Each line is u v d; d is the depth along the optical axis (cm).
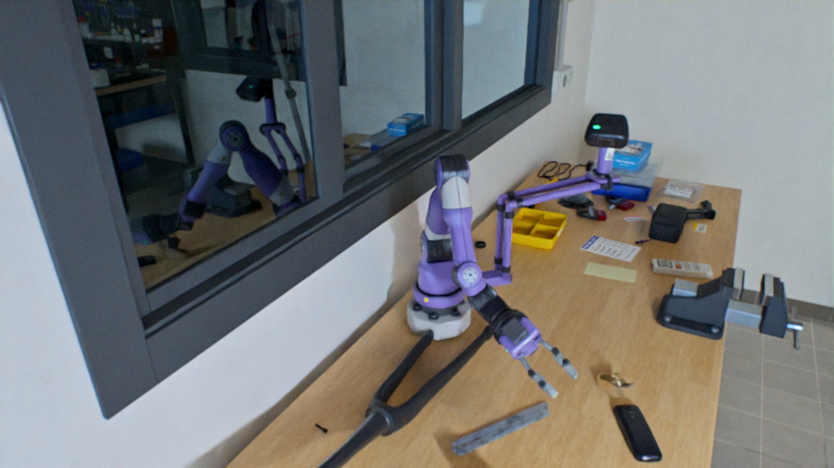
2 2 60.1
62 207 69.9
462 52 169.4
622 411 110.0
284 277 110.2
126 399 83.6
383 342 133.1
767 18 254.6
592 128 124.1
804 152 267.6
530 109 222.9
